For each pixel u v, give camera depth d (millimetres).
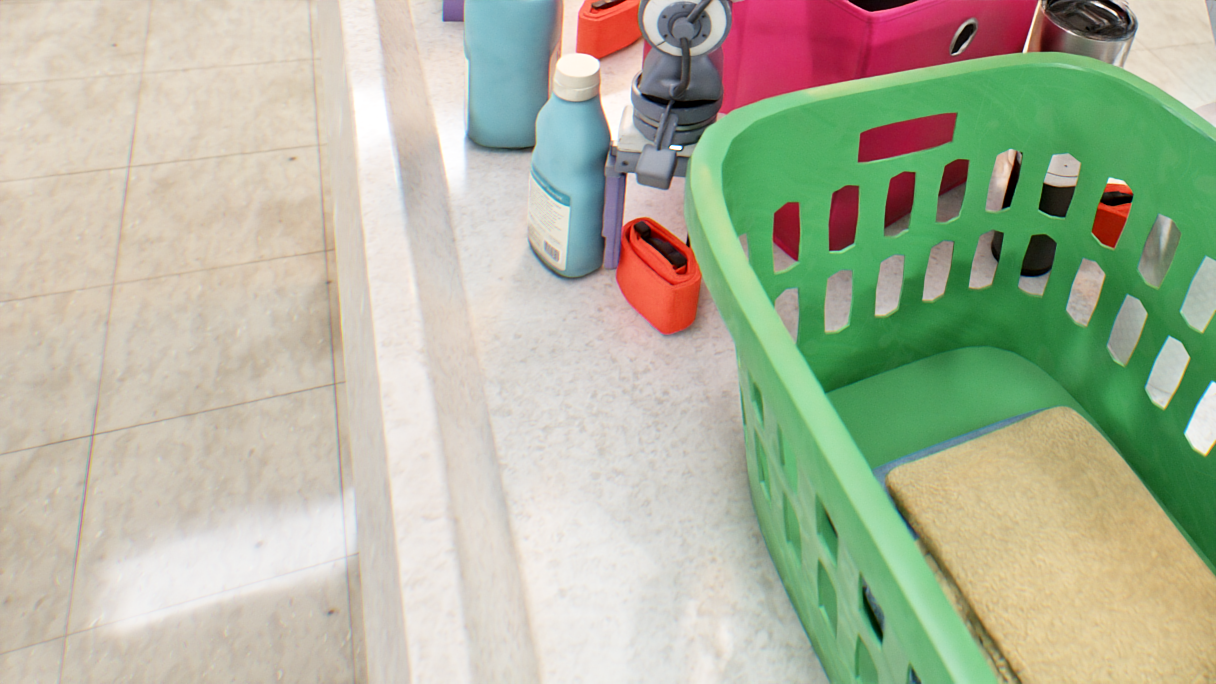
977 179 877
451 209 961
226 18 2429
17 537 1420
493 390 814
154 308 1756
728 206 697
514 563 700
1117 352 977
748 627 703
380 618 657
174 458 1553
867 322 868
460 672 572
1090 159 889
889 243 849
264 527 1496
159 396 1628
